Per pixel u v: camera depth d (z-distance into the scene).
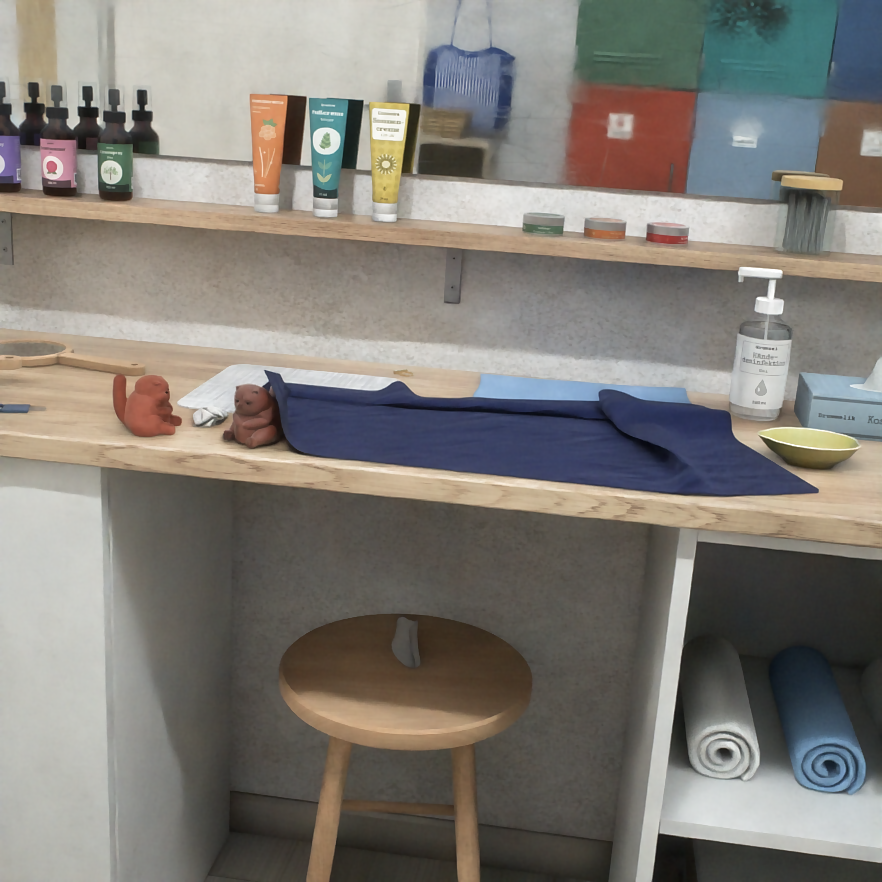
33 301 1.739
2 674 1.366
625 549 1.724
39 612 1.336
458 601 1.782
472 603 1.780
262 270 1.680
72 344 1.664
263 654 1.852
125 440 1.254
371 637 1.635
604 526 1.718
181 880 1.702
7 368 1.420
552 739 1.826
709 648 1.568
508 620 1.780
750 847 1.543
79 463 1.256
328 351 1.700
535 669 1.797
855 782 1.376
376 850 1.914
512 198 1.605
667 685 1.259
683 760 1.430
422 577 1.779
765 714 1.551
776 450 1.316
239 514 1.790
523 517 1.731
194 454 1.235
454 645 1.628
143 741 1.488
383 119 1.541
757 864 1.506
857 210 1.550
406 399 1.434
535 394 1.552
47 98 1.596
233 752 1.909
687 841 1.717
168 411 1.285
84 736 1.374
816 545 1.194
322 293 1.677
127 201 1.613
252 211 1.592
